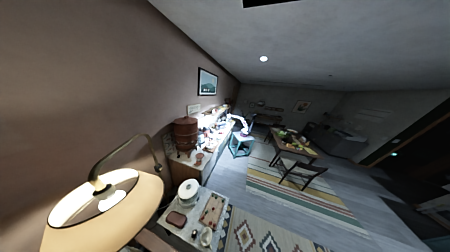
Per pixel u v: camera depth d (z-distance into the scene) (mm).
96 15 366
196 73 1041
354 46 650
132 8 448
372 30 498
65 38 324
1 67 257
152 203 348
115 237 257
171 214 686
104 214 242
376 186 1675
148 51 561
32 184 350
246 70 1665
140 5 470
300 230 1006
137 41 501
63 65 336
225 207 789
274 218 1082
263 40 697
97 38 384
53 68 321
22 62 277
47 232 212
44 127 338
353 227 1077
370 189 1600
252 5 430
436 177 1833
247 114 4253
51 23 297
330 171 1917
